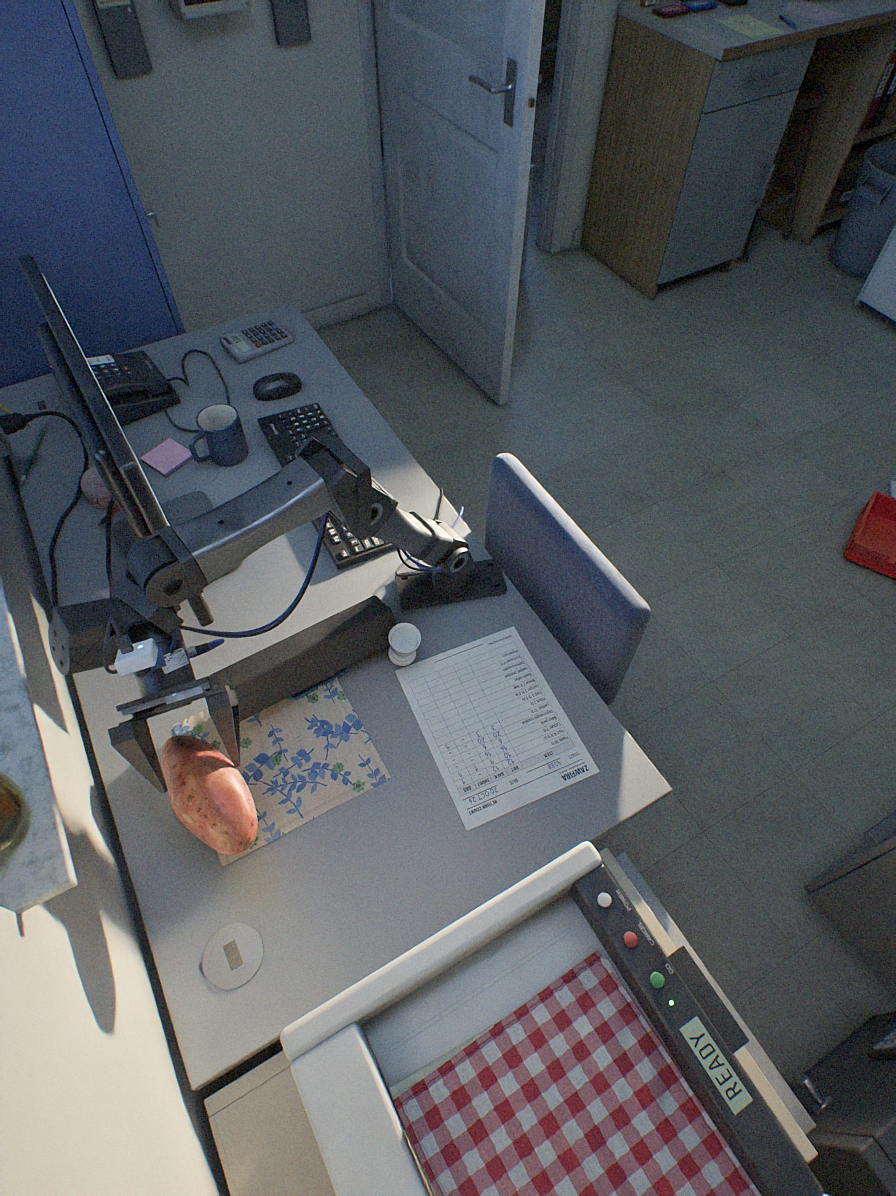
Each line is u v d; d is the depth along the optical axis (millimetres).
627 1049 679
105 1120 599
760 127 2617
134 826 972
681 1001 671
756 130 2618
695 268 3006
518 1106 652
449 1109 651
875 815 1717
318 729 1056
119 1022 719
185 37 2017
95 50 1938
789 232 3321
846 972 1515
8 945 572
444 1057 677
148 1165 639
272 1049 1361
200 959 874
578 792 1000
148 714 781
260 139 2306
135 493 814
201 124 2192
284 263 2653
